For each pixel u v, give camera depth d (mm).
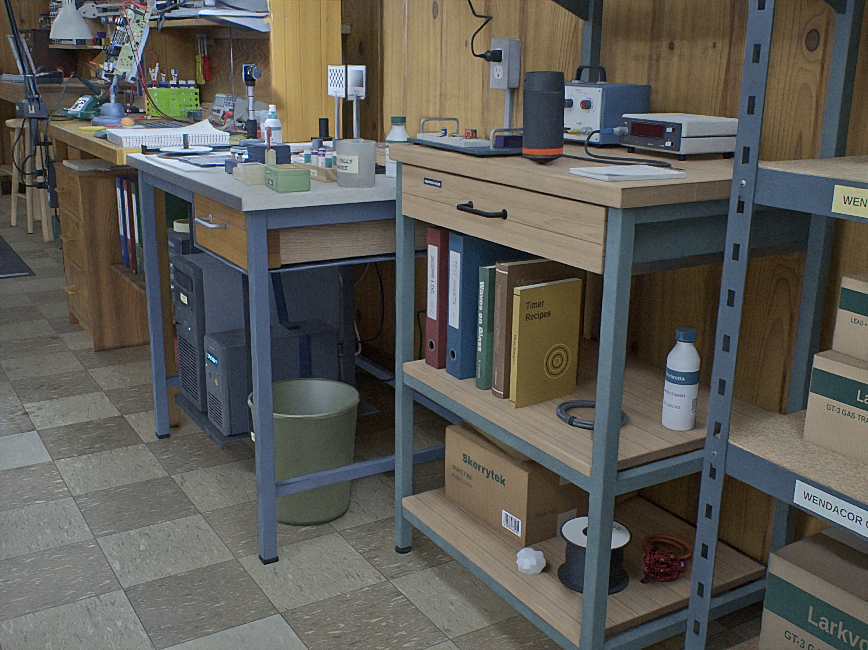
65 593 1830
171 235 2664
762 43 1127
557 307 1643
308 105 2600
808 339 1572
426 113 2623
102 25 5433
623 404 1670
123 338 3304
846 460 1207
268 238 1807
